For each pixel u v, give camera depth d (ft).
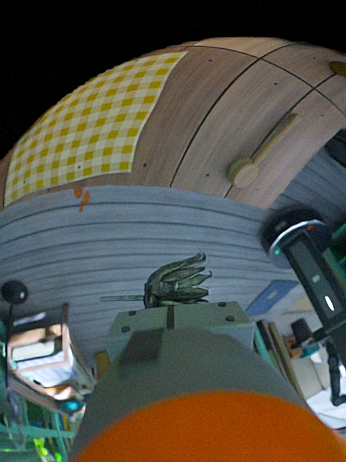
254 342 12.507
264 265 6.760
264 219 4.678
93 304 4.930
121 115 0.382
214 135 0.776
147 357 0.183
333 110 0.610
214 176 1.096
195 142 0.788
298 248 4.368
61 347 3.926
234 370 0.190
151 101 0.381
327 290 4.008
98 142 0.476
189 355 0.198
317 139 0.904
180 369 0.174
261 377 0.199
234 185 1.123
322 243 5.062
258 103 0.581
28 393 3.605
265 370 0.223
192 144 0.796
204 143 0.815
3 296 2.240
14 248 1.739
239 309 0.490
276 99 0.553
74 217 2.371
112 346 0.354
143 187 2.673
